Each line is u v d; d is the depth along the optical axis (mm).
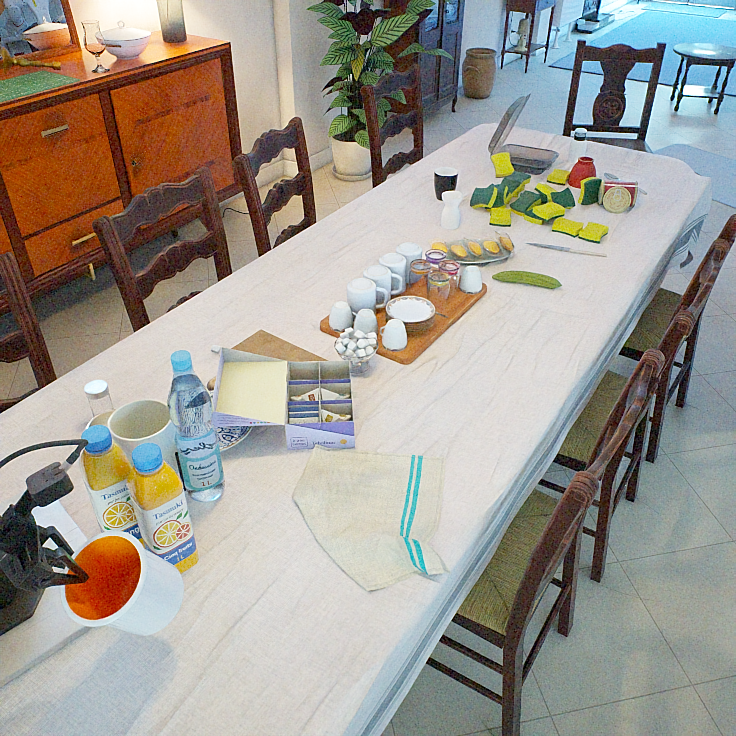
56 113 2611
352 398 1559
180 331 1743
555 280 1934
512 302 1893
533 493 1734
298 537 1244
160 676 1035
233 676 1035
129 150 2918
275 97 4281
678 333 1509
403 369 1647
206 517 1280
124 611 897
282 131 2481
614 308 1829
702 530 2230
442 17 5022
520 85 6369
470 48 5963
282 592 1153
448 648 1894
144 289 2026
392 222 2286
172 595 995
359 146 4390
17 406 1487
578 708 1765
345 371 1575
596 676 1834
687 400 2754
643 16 8979
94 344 3026
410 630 1070
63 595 926
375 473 1369
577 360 1643
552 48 7550
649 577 2084
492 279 1993
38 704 1000
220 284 1908
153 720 983
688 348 2576
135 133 2917
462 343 1735
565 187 2537
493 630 1463
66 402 1517
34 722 979
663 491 2364
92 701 1004
